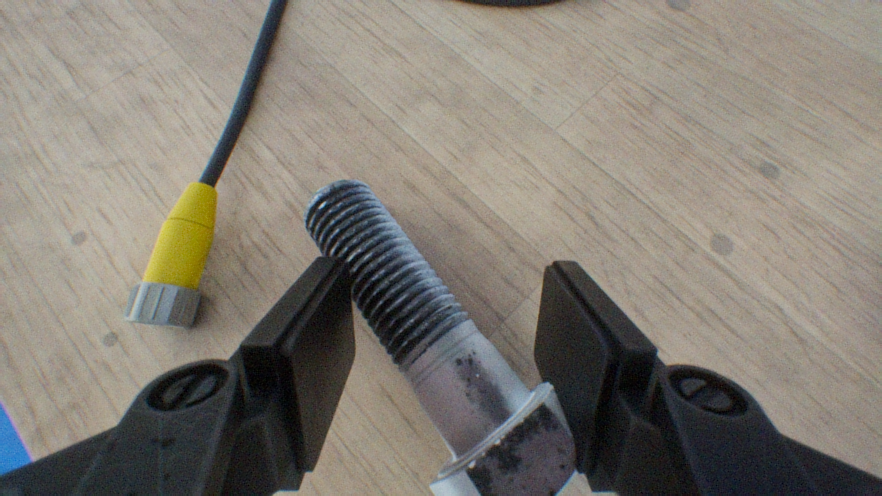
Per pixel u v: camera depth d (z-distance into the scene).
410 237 0.122
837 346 0.113
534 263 0.120
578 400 0.068
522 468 0.069
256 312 0.113
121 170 0.129
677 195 0.129
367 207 0.103
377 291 0.090
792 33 0.156
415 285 0.091
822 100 0.145
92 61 0.145
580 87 0.145
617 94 0.144
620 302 0.116
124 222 0.123
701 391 0.052
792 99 0.144
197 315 0.113
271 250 0.120
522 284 0.118
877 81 0.148
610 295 0.117
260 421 0.052
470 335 0.088
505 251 0.121
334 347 0.080
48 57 0.145
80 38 0.149
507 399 0.080
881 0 0.164
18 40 0.148
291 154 0.132
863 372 0.110
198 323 0.112
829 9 0.161
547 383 0.086
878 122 0.141
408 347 0.087
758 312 0.116
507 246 0.122
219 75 0.144
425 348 0.085
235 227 0.123
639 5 0.160
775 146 0.137
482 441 0.076
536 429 0.071
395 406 0.105
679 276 0.120
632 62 0.149
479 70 0.147
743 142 0.137
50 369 0.107
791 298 0.118
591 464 0.066
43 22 0.151
